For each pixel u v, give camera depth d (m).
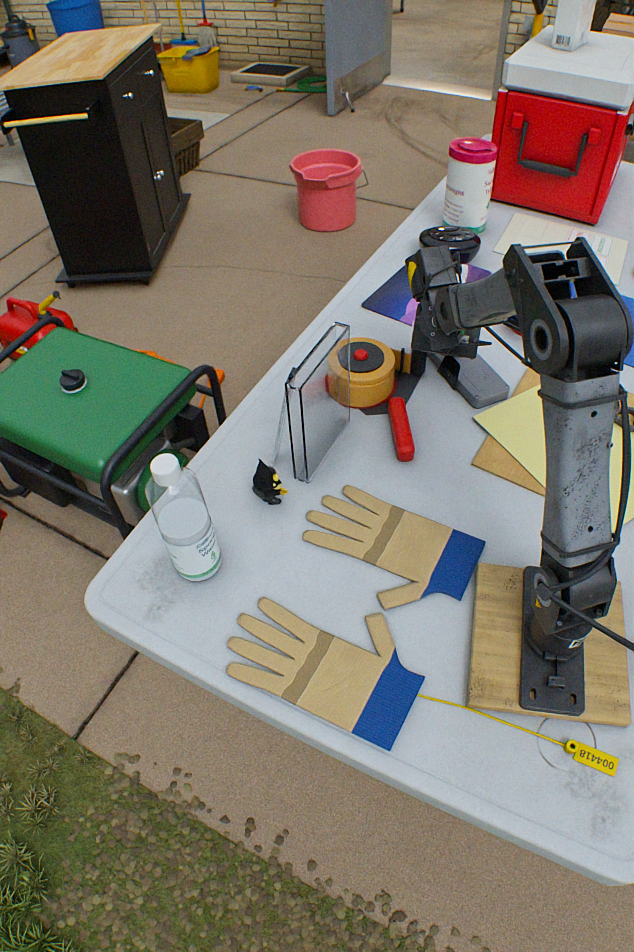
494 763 0.632
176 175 2.725
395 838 1.218
